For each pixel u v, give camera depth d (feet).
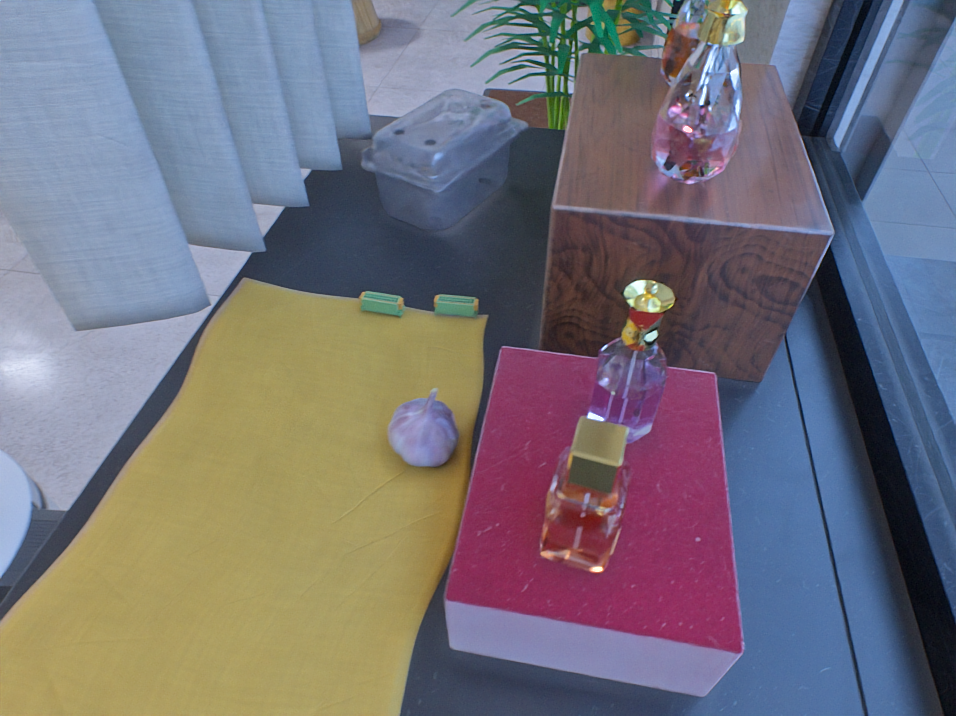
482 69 7.835
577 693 1.246
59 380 4.274
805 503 1.537
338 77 2.463
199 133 1.816
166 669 1.280
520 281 2.130
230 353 1.899
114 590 1.394
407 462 1.557
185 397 1.780
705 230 1.477
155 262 1.756
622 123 1.795
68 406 4.115
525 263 2.198
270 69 1.947
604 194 1.538
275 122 2.068
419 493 1.559
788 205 1.500
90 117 1.455
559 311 1.744
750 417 1.721
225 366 1.862
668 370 1.489
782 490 1.562
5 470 2.102
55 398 4.164
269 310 2.032
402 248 2.263
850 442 1.662
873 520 1.504
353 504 1.541
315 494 1.561
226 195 1.963
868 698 1.236
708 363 1.784
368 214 2.414
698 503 1.242
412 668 1.280
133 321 1.870
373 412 1.739
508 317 2.006
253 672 1.275
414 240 2.296
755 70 2.045
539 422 1.384
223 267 5.119
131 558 1.446
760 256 1.501
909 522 1.416
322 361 1.873
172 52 1.653
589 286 1.661
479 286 2.113
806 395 1.774
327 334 1.954
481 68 7.857
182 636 1.325
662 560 1.160
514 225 2.358
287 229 2.349
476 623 1.169
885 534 1.478
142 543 1.472
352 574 1.417
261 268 2.188
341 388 1.801
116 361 4.394
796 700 1.235
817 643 1.309
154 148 1.882
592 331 1.776
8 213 1.569
